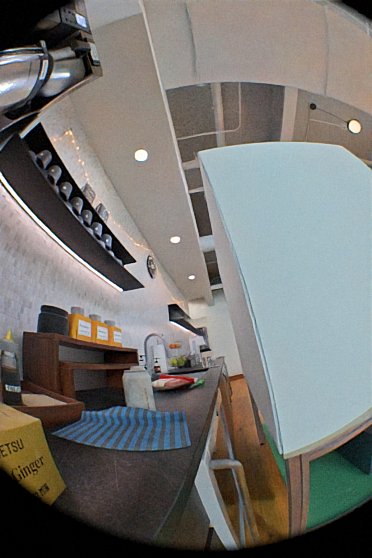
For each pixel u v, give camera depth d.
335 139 2.005
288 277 0.331
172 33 0.449
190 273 3.161
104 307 0.969
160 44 0.537
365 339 0.224
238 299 0.474
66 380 0.276
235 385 3.425
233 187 0.501
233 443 0.717
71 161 0.747
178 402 0.379
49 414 0.114
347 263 0.318
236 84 1.345
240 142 2.157
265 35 0.456
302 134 2.011
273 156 0.585
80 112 0.692
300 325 0.278
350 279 0.298
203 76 0.896
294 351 0.256
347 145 2.068
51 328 0.360
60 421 0.125
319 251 0.347
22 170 0.299
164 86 0.933
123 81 0.617
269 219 0.415
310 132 1.959
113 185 1.367
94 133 0.892
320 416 0.173
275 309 0.303
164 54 0.641
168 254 2.516
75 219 0.581
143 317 1.545
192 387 0.577
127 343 1.113
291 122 1.579
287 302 0.305
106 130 0.910
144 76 0.630
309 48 0.465
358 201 0.410
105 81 0.564
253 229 0.406
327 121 1.718
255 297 0.322
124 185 1.403
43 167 0.402
